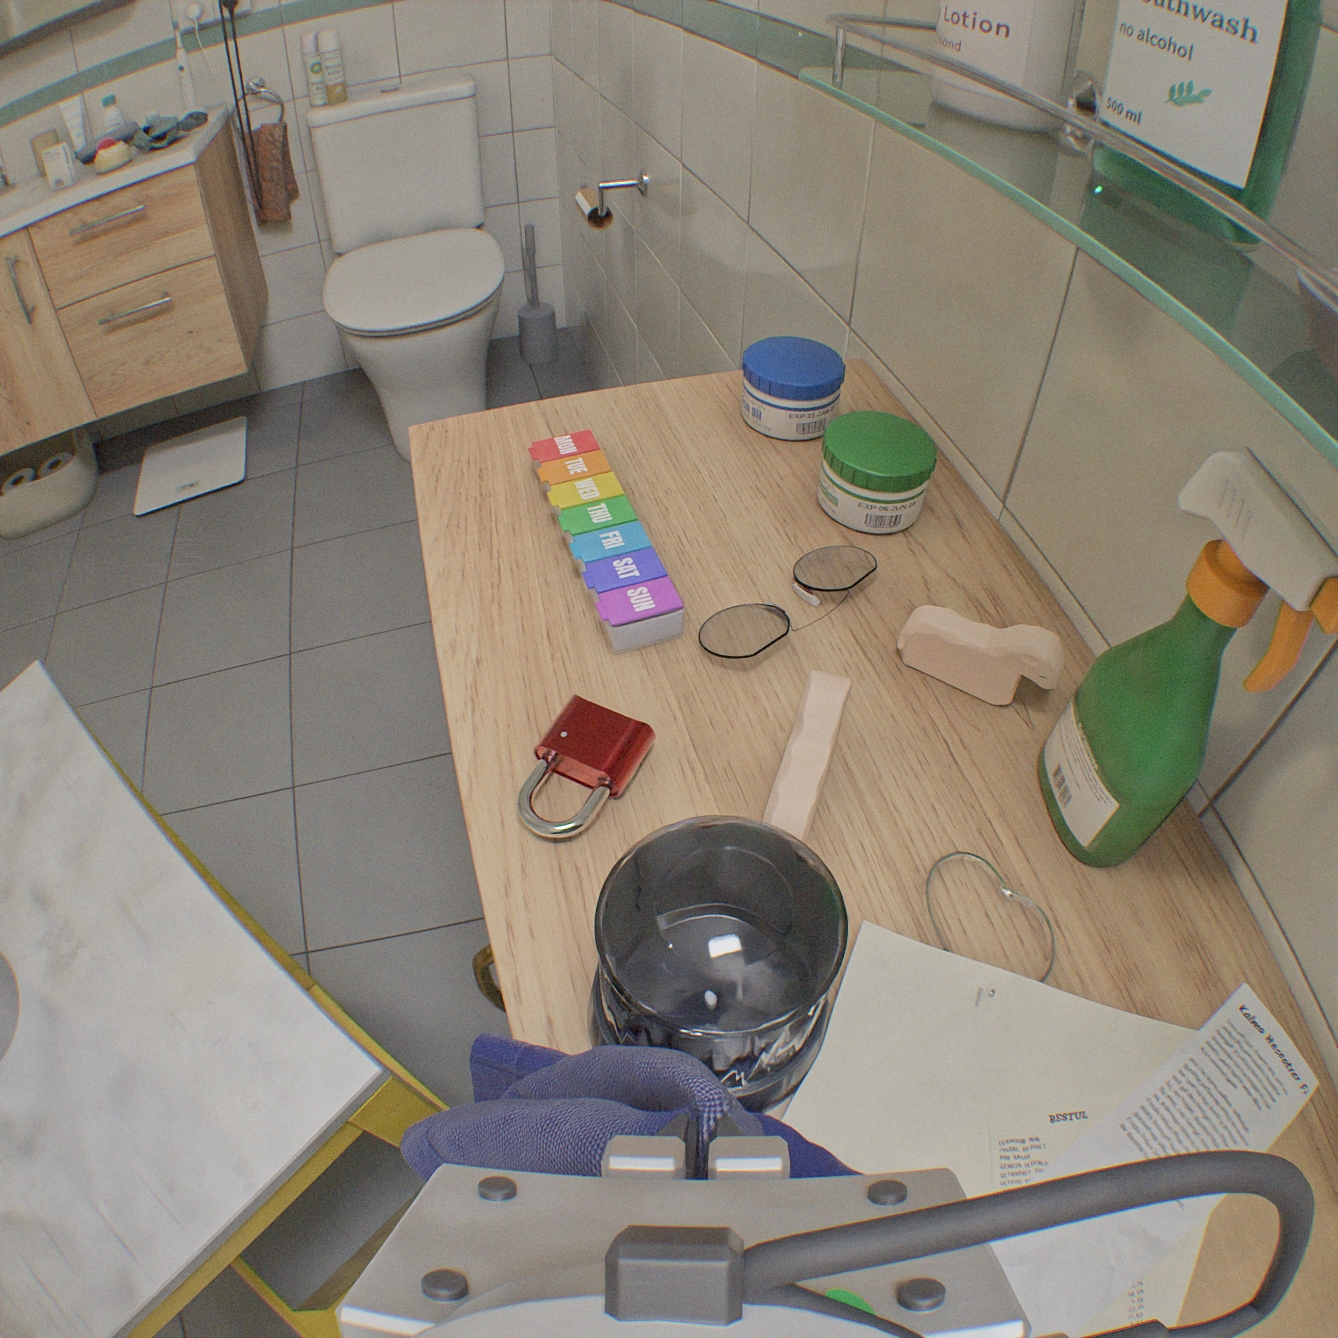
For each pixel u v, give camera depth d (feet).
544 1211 0.364
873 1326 0.209
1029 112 0.988
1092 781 1.251
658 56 3.206
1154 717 1.113
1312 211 0.817
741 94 2.541
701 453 2.021
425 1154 0.887
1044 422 1.628
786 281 2.689
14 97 3.960
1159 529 1.374
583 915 1.307
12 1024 1.179
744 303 3.117
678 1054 0.732
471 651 1.636
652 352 4.670
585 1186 0.393
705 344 3.712
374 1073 1.226
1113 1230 0.933
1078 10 0.858
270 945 2.952
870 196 2.005
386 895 4.083
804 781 1.317
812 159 2.235
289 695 4.858
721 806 1.431
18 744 1.597
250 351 5.476
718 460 2.004
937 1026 1.171
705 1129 0.529
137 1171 1.063
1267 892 1.230
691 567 1.778
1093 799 1.256
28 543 5.819
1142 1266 0.889
